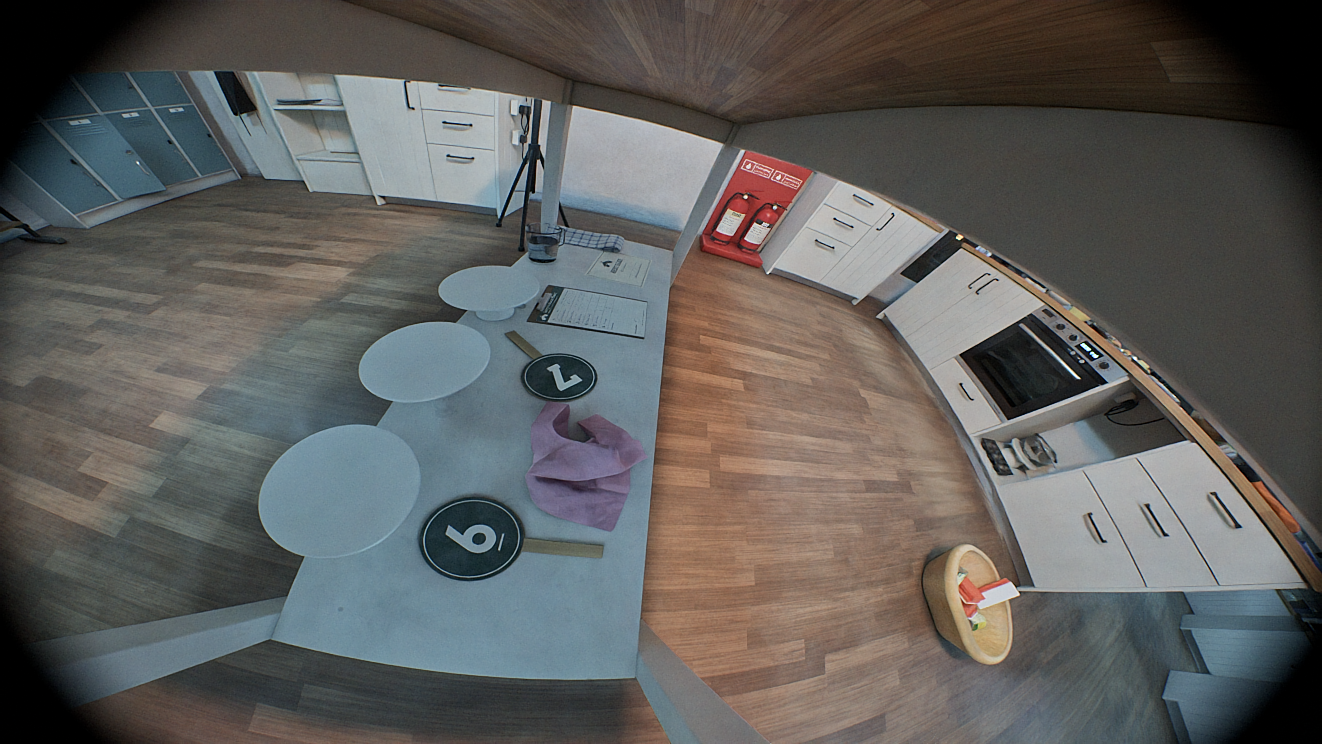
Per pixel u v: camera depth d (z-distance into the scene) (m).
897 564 0.772
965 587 0.661
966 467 1.238
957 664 0.560
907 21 0.057
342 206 1.194
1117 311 0.057
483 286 0.613
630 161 1.552
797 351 1.377
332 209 1.151
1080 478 0.761
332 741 0.200
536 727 0.325
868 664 0.536
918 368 1.759
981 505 1.087
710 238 1.908
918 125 0.136
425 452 0.450
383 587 0.299
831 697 0.464
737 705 0.428
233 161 1.069
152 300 0.510
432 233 1.215
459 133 0.984
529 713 0.341
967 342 1.398
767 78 0.203
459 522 0.395
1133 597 0.993
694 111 0.674
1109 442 0.901
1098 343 0.771
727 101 0.394
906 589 0.717
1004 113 0.082
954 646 0.603
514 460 0.495
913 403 1.445
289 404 0.556
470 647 0.287
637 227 1.880
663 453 0.823
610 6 0.114
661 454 0.819
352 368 0.682
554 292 0.820
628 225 1.865
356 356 0.708
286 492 0.259
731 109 0.469
